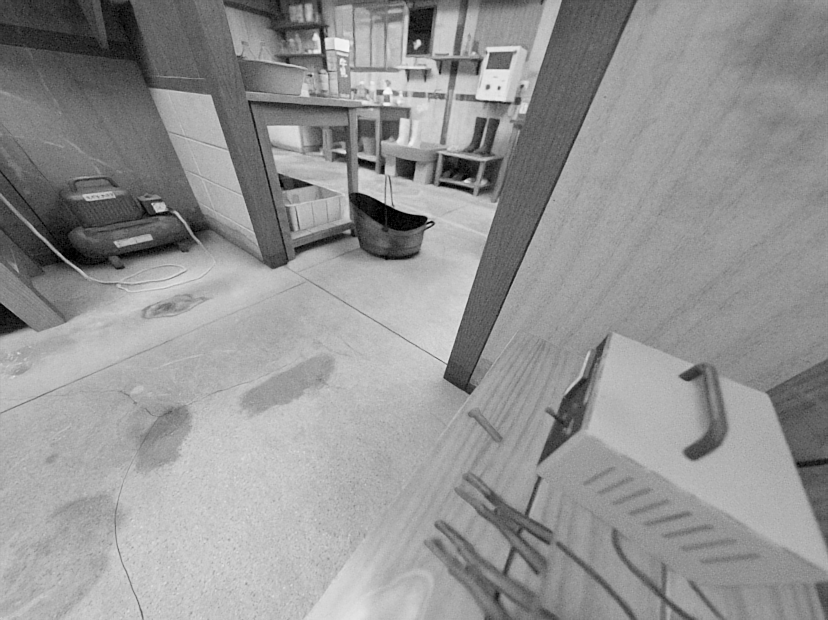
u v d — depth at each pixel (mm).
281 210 1274
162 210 1310
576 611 216
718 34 279
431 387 860
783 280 332
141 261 1344
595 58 338
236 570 502
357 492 616
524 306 574
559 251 477
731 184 321
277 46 3916
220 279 1264
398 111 3120
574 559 238
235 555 519
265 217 1206
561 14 338
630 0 301
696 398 259
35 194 1137
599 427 227
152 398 765
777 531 176
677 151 335
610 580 232
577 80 357
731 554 193
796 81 265
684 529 207
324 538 547
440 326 1102
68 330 947
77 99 1105
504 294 587
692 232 361
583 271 469
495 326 649
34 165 1106
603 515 255
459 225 2073
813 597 232
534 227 481
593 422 230
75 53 1052
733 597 229
